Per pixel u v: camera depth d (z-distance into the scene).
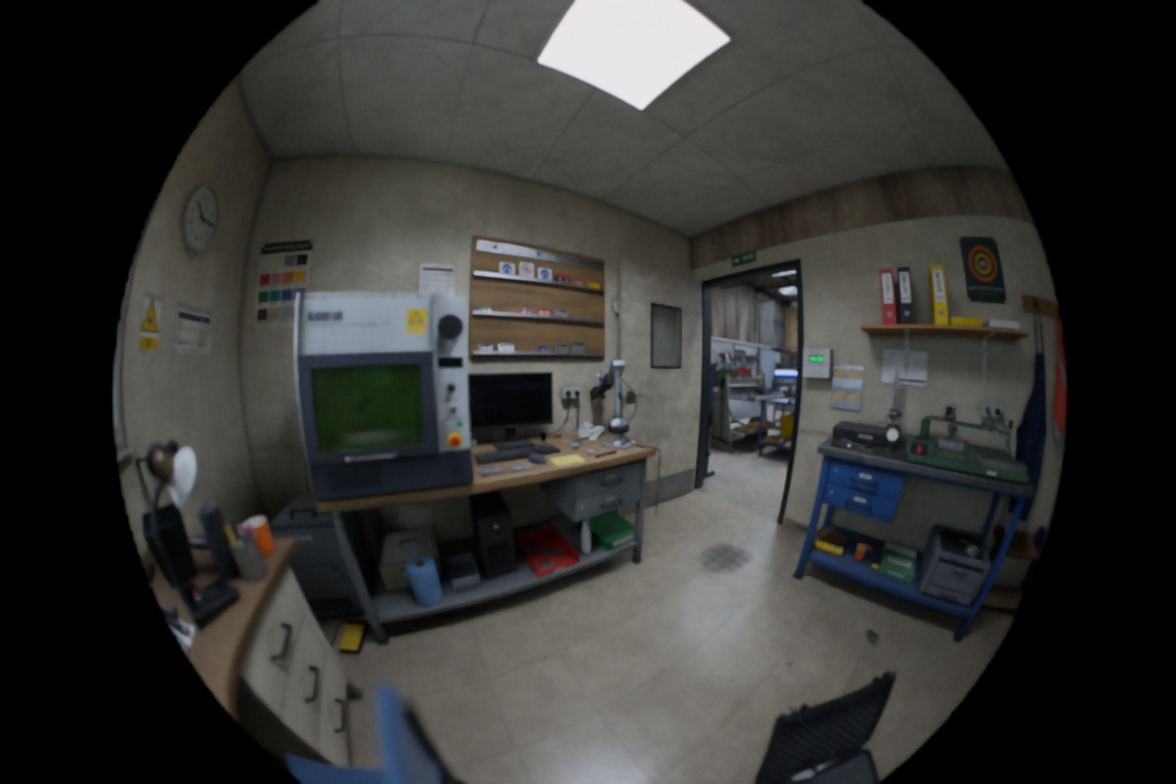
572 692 0.786
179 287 0.355
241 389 0.909
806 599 1.110
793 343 11.316
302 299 0.634
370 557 1.353
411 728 0.210
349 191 1.096
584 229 1.924
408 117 0.921
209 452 0.613
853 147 0.892
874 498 0.970
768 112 0.891
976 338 0.713
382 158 1.150
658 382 2.265
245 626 0.211
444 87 0.796
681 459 2.501
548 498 1.993
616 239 2.080
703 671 0.840
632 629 1.108
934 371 0.975
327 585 0.880
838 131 0.833
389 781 0.089
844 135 0.840
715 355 8.202
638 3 0.439
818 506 1.230
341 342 0.724
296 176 0.885
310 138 0.770
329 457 0.713
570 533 1.709
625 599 1.311
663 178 1.627
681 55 0.668
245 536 0.364
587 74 0.812
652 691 0.779
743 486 2.678
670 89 0.884
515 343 1.744
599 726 0.642
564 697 0.763
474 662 0.880
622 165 1.515
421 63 0.622
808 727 0.342
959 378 0.836
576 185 1.749
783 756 0.313
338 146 0.932
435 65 0.656
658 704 0.719
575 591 1.376
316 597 0.842
